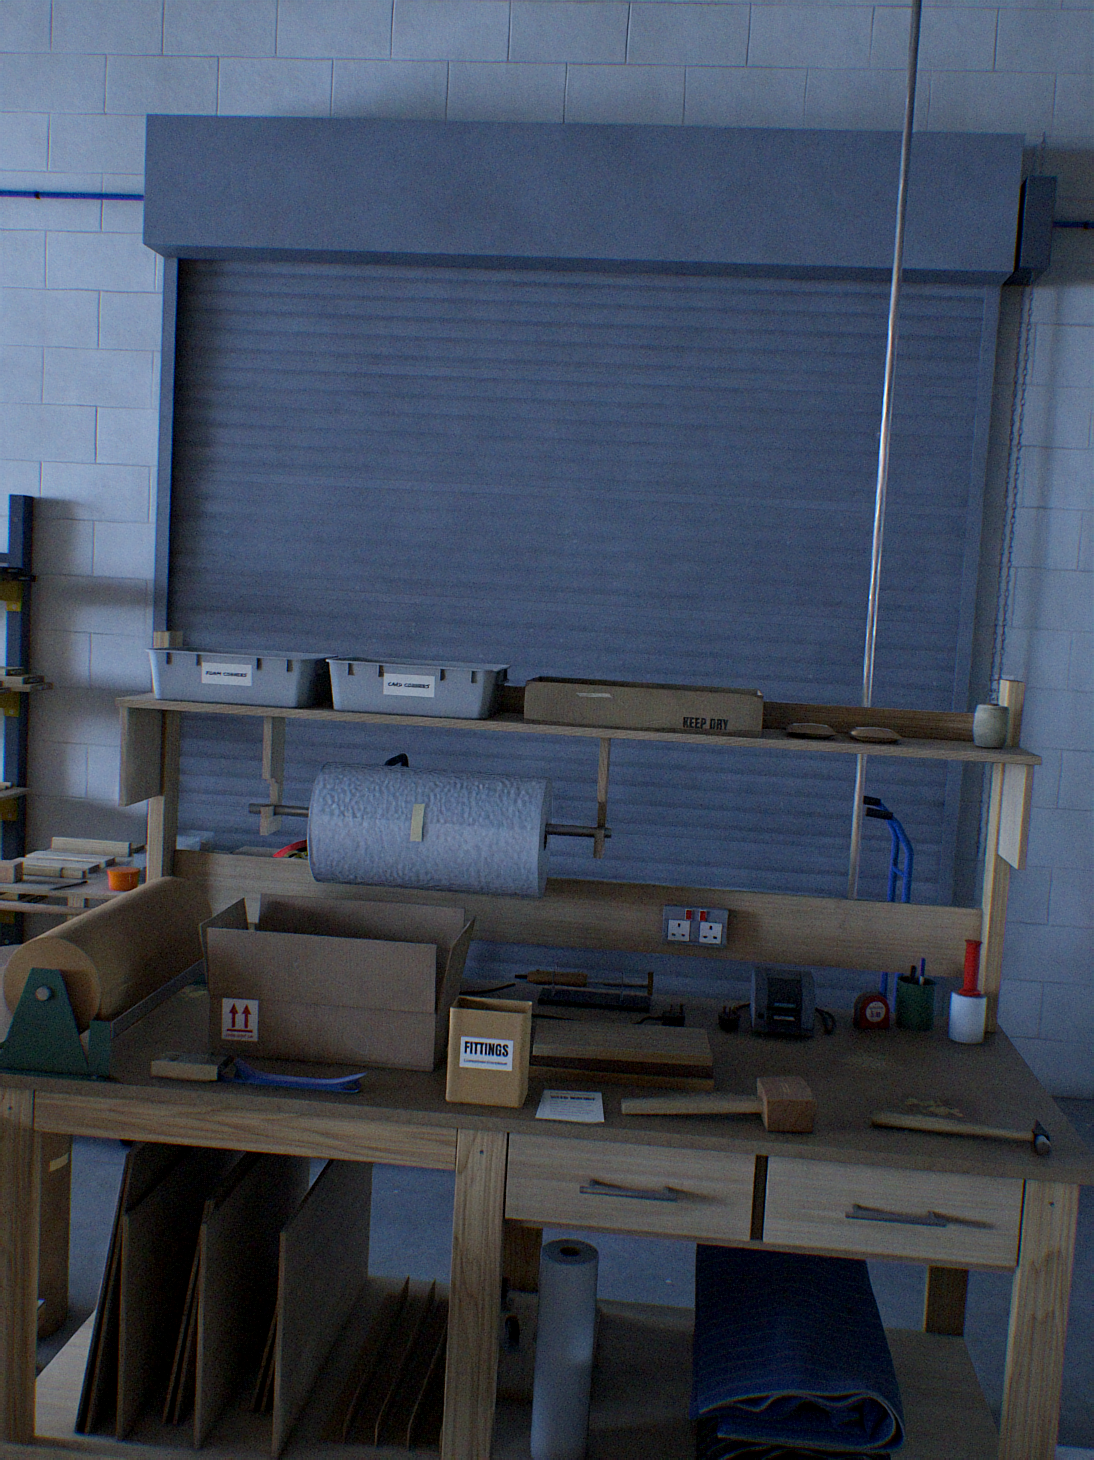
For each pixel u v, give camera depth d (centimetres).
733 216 517.4
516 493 559.9
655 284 549.9
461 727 308.0
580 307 553.1
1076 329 537.5
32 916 597.5
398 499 564.2
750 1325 276.6
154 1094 259.1
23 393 579.8
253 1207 297.9
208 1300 272.1
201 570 574.8
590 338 553.7
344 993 274.9
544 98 550.0
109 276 572.4
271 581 572.0
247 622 573.3
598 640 559.9
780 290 545.6
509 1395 295.9
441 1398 293.9
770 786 556.9
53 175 571.4
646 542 556.2
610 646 559.7
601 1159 254.9
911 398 542.7
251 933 273.9
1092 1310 386.7
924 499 545.1
